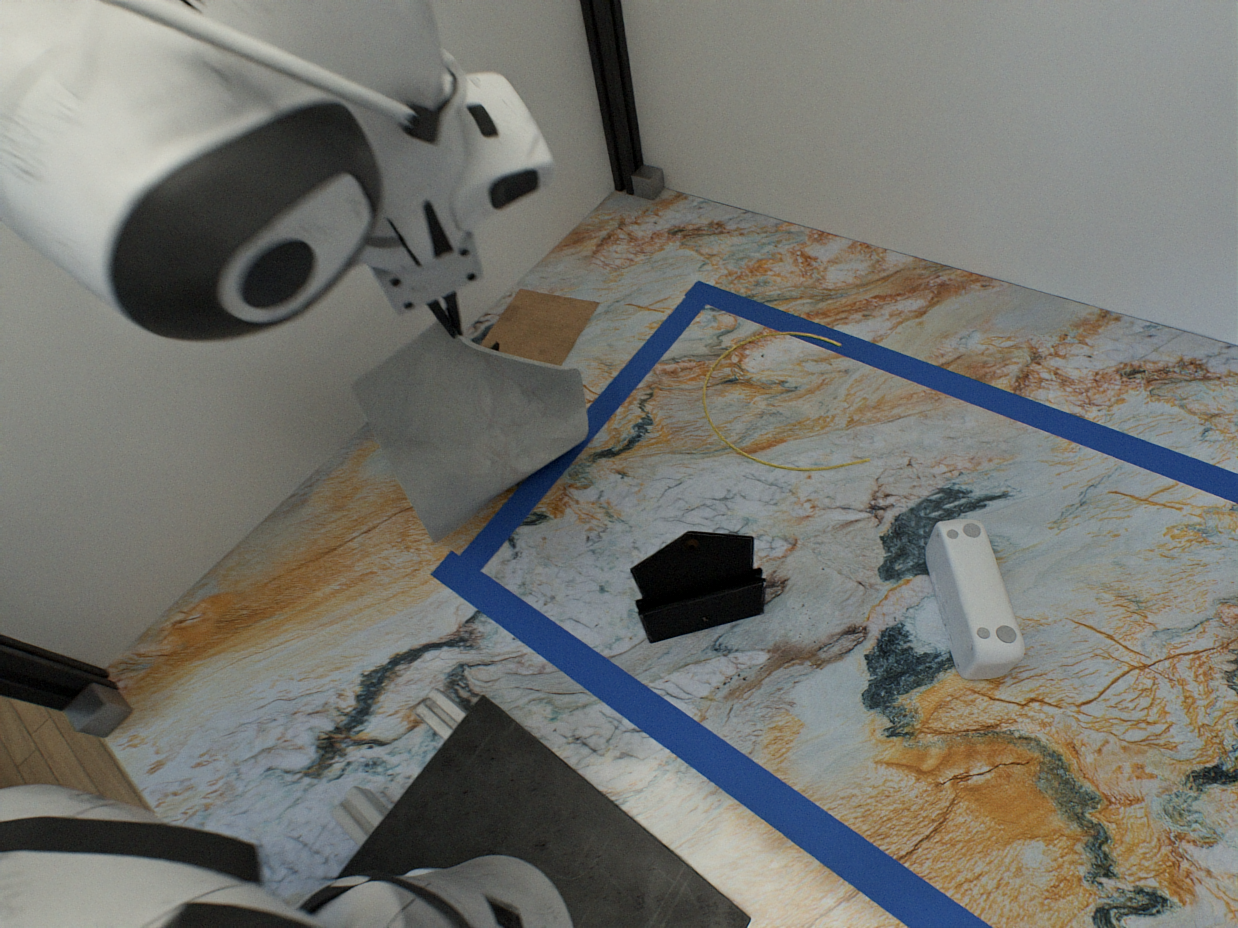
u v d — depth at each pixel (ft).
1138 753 1.684
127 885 0.674
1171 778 1.643
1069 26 1.930
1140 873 1.551
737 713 1.908
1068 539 2.026
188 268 0.687
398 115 0.762
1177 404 2.219
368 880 1.054
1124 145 2.066
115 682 2.330
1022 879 1.582
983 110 2.237
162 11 0.561
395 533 2.483
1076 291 2.509
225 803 2.020
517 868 1.624
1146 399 2.250
